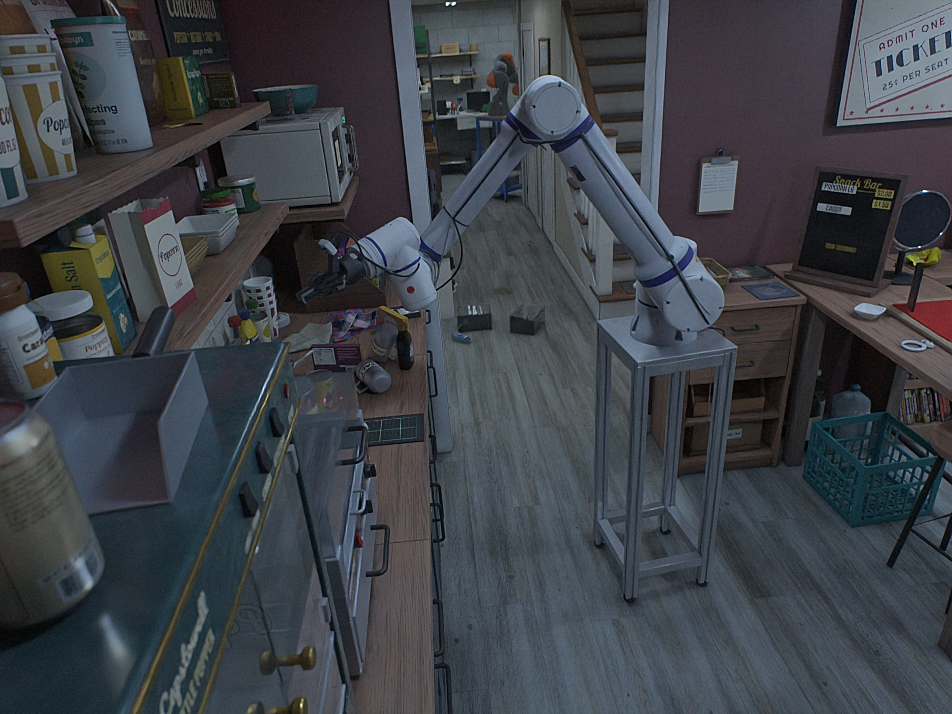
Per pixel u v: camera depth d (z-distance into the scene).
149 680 0.347
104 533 0.447
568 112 1.536
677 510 2.520
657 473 2.958
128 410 0.589
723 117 2.651
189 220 1.694
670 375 2.327
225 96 1.797
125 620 0.377
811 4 2.497
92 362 0.698
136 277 1.192
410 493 1.464
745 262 2.925
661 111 2.606
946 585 2.293
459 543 2.637
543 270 5.483
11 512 0.341
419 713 0.990
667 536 2.597
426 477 1.513
